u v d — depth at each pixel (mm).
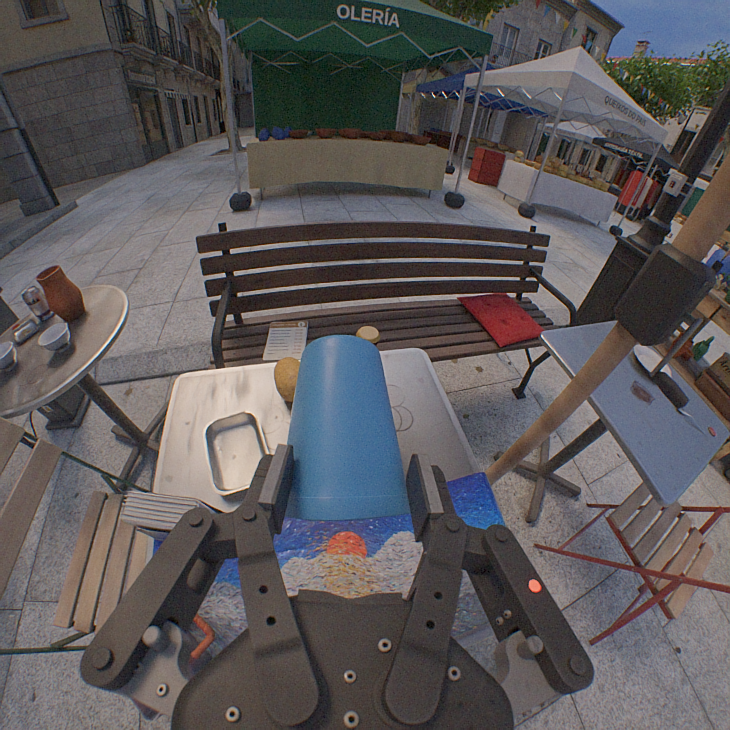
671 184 980
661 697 517
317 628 58
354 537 396
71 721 392
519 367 1727
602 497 1137
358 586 346
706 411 628
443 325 1245
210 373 585
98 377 1320
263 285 1048
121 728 424
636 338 328
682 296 249
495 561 80
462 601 335
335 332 1132
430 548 84
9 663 430
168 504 301
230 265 968
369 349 164
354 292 1168
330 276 1104
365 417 140
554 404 521
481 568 89
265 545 78
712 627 645
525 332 1194
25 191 2972
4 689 377
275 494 99
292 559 363
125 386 1351
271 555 72
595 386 430
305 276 1076
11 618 520
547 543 998
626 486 1173
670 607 463
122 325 679
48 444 410
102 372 1331
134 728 435
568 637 53
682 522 631
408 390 604
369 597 68
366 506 116
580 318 1808
